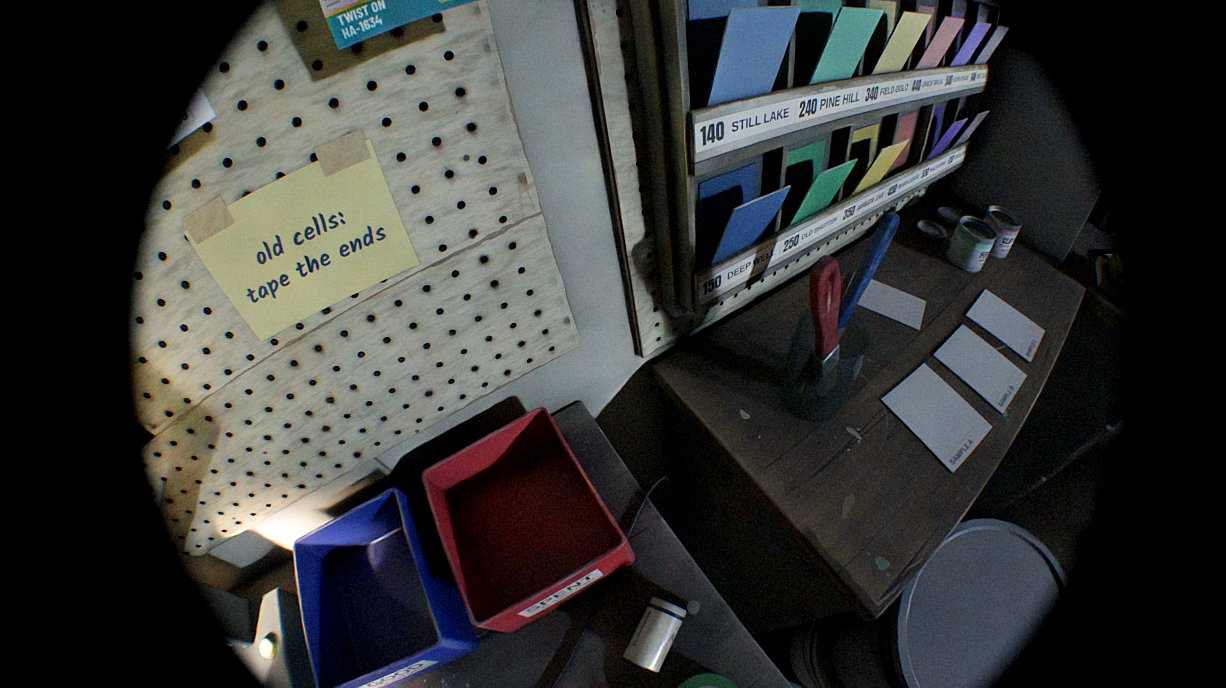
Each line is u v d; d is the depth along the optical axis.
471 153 0.254
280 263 0.217
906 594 0.408
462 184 0.264
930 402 0.431
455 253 0.294
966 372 0.448
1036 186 0.542
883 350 0.496
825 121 0.349
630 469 0.721
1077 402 0.599
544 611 0.329
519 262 0.331
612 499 0.416
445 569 0.363
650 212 0.378
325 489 0.368
